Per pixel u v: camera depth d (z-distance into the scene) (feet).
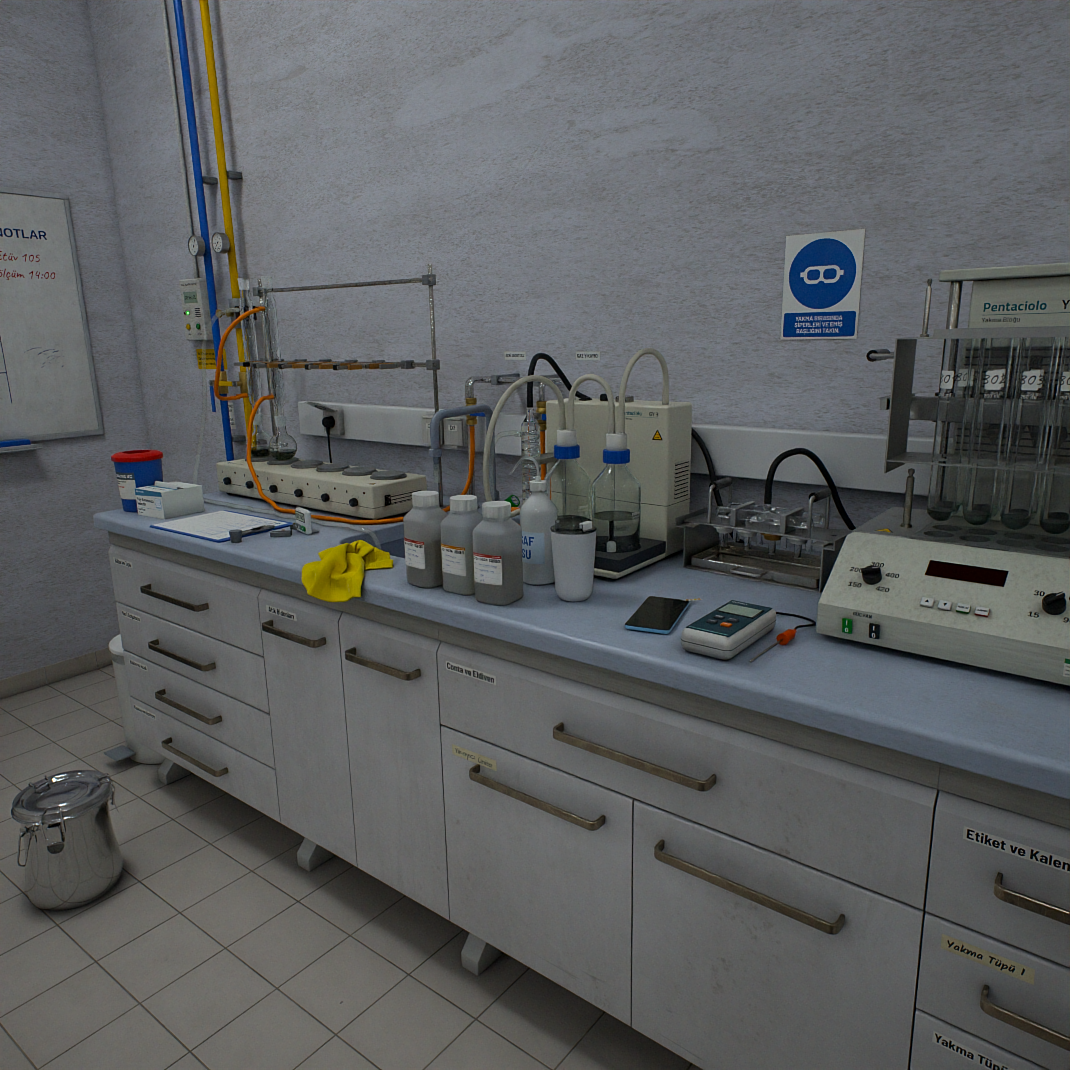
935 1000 3.705
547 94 6.682
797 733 3.884
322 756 6.411
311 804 6.651
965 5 4.853
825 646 4.256
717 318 6.163
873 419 5.618
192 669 7.448
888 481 5.480
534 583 5.348
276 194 9.020
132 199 10.828
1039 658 3.715
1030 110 4.760
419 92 7.498
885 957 3.811
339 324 8.812
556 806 4.934
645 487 5.829
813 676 3.898
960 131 4.986
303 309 9.132
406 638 5.518
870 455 5.518
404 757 5.765
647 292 6.478
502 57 6.877
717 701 4.120
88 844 6.825
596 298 6.776
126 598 7.990
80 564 11.376
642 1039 5.475
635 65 6.170
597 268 6.714
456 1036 5.527
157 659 7.841
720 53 5.768
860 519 5.806
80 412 11.065
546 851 5.065
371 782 6.073
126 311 11.395
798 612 4.763
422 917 6.638
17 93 10.087
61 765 9.134
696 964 4.510
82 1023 5.720
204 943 6.421
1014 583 3.942
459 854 5.600
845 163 5.411
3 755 9.389
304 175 8.678
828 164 5.476
